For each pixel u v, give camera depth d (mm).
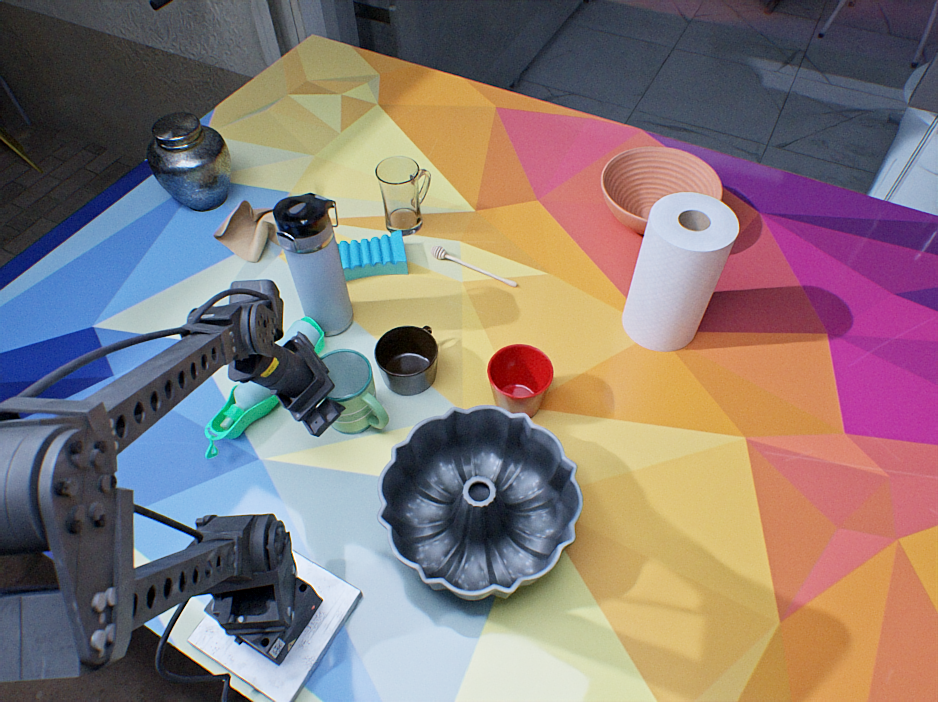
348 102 1527
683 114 2956
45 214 2636
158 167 1197
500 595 800
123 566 383
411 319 1130
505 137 1434
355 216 1290
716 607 834
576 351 1081
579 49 3306
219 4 1944
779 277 1171
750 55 3240
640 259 990
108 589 371
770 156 2764
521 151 1403
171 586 507
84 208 1321
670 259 922
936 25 3376
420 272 1196
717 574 859
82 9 2266
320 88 1564
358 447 982
